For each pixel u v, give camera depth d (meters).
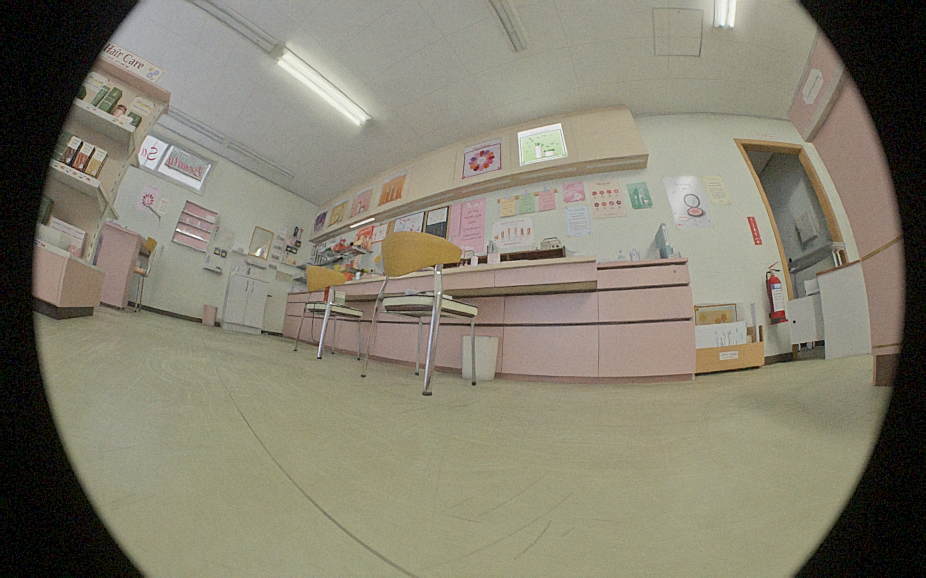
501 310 1.705
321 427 0.439
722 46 0.700
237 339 1.625
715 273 1.298
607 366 1.293
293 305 3.283
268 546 0.097
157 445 0.120
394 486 0.277
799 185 1.031
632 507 0.197
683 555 0.086
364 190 3.274
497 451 0.439
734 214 1.252
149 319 0.983
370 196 3.142
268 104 1.731
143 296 1.365
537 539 0.174
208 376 0.493
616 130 1.716
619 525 0.170
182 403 0.266
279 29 0.961
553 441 0.485
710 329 1.165
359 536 0.158
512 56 1.510
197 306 2.110
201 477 0.131
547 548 0.157
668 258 1.322
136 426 0.113
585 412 0.715
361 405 0.677
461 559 0.147
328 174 3.171
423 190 2.623
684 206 1.501
